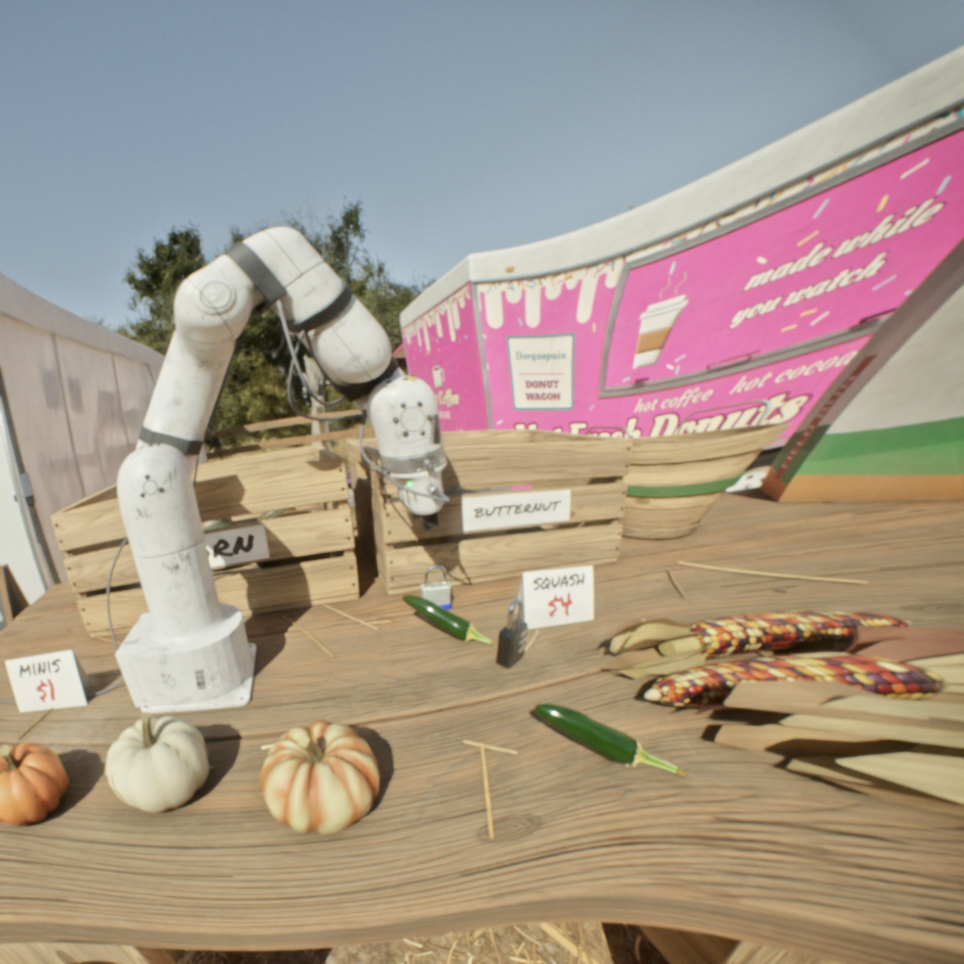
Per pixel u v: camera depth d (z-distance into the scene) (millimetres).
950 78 2015
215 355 449
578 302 2241
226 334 365
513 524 582
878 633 306
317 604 651
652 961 727
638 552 617
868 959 196
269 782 285
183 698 456
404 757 342
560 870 209
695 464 563
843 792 235
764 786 238
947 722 227
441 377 3266
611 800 241
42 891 249
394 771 330
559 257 2144
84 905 238
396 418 412
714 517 714
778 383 2435
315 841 280
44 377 2146
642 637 339
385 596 643
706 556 557
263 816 310
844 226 2153
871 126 2041
